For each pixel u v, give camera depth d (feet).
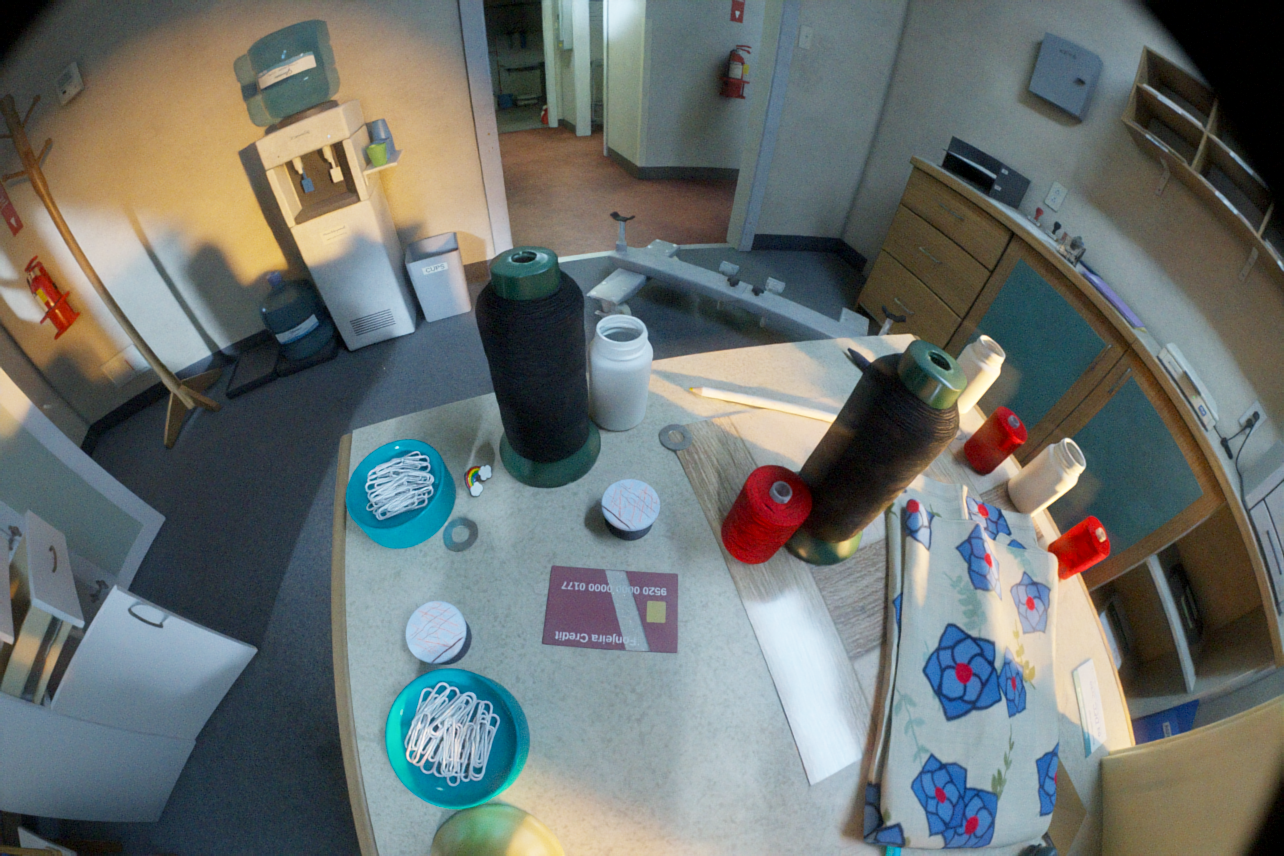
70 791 1.044
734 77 6.036
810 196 5.565
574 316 0.678
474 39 2.777
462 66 3.069
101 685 1.499
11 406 1.334
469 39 2.761
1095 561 0.680
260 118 2.611
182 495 3.905
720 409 1.145
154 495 3.917
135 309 3.572
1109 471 2.078
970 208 2.756
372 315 4.677
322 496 3.862
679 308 5.350
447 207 4.668
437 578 0.897
